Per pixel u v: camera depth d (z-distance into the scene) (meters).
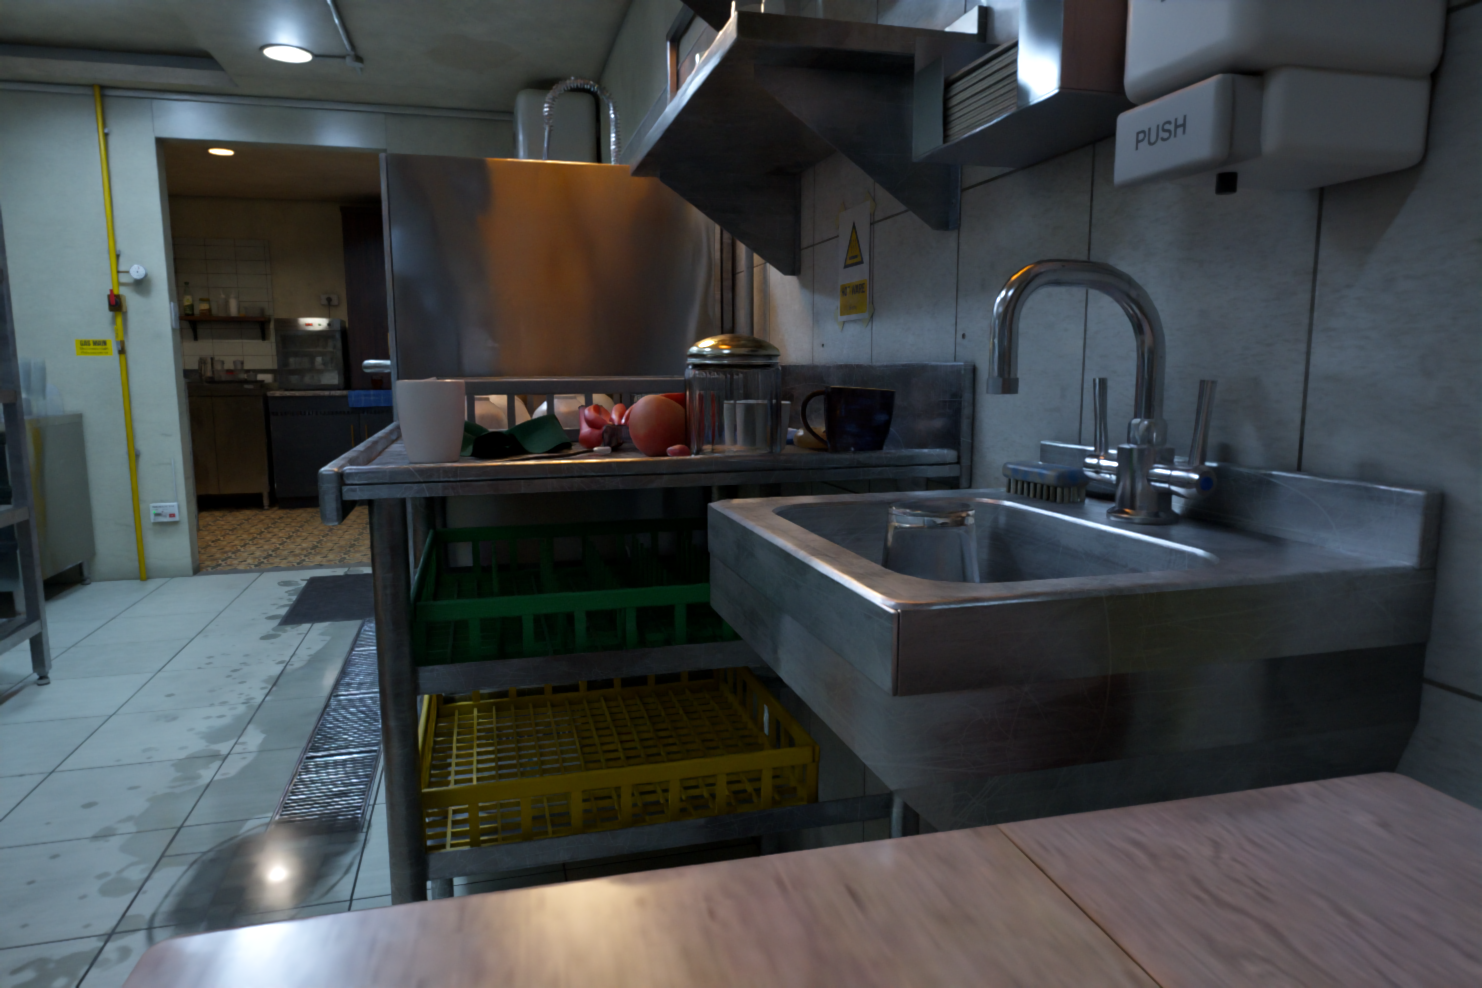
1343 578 0.543
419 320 1.888
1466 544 0.545
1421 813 0.382
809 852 0.354
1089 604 0.500
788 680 0.646
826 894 0.326
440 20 3.359
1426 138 0.558
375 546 0.955
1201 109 0.526
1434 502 0.554
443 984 0.279
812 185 1.567
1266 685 0.542
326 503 0.913
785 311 1.731
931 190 1.105
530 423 1.297
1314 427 0.642
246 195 6.712
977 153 0.901
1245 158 0.540
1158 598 0.511
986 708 0.494
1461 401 0.545
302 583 4.335
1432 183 0.556
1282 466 0.669
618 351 2.000
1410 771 0.584
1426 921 0.308
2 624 2.875
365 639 3.439
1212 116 0.518
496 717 1.524
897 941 0.299
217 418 6.424
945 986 0.277
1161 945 0.296
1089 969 0.284
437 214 1.870
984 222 1.045
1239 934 0.301
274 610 3.852
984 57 0.816
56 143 4.117
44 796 2.178
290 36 3.513
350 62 3.732
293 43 3.588
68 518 4.095
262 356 6.970
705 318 2.040
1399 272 0.578
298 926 0.308
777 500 0.852
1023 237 0.972
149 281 4.282
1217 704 0.534
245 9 3.247
